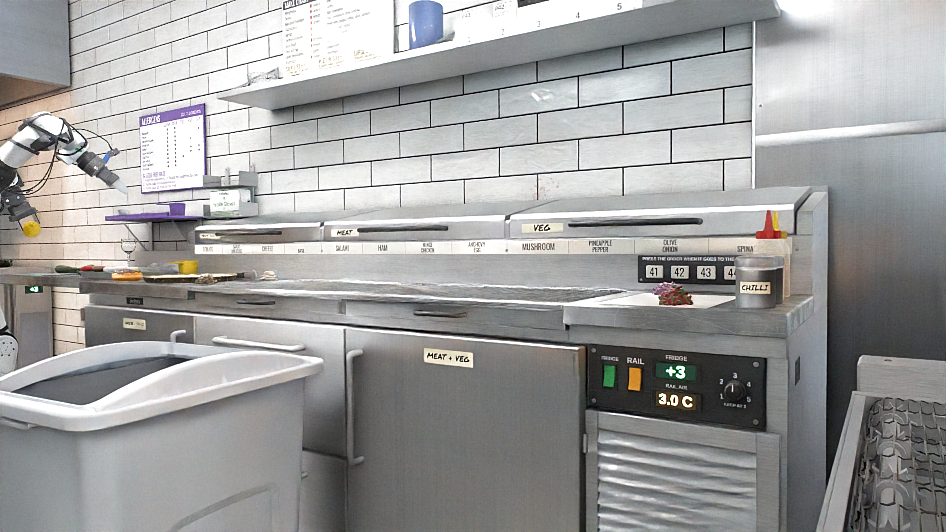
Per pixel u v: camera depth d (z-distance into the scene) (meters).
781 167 1.779
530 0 2.092
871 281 1.672
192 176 3.234
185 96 3.270
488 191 2.302
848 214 1.695
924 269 1.609
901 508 0.532
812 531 1.438
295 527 1.467
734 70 1.838
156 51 3.397
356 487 1.565
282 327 1.692
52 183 4.065
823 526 0.459
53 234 4.079
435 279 1.932
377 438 1.522
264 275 2.171
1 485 1.183
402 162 2.513
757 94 1.807
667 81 1.943
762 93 1.799
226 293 1.840
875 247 1.665
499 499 1.341
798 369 1.186
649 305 1.180
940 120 1.580
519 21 1.883
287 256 2.287
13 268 3.902
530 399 1.293
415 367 1.452
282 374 1.367
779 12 1.744
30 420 1.065
